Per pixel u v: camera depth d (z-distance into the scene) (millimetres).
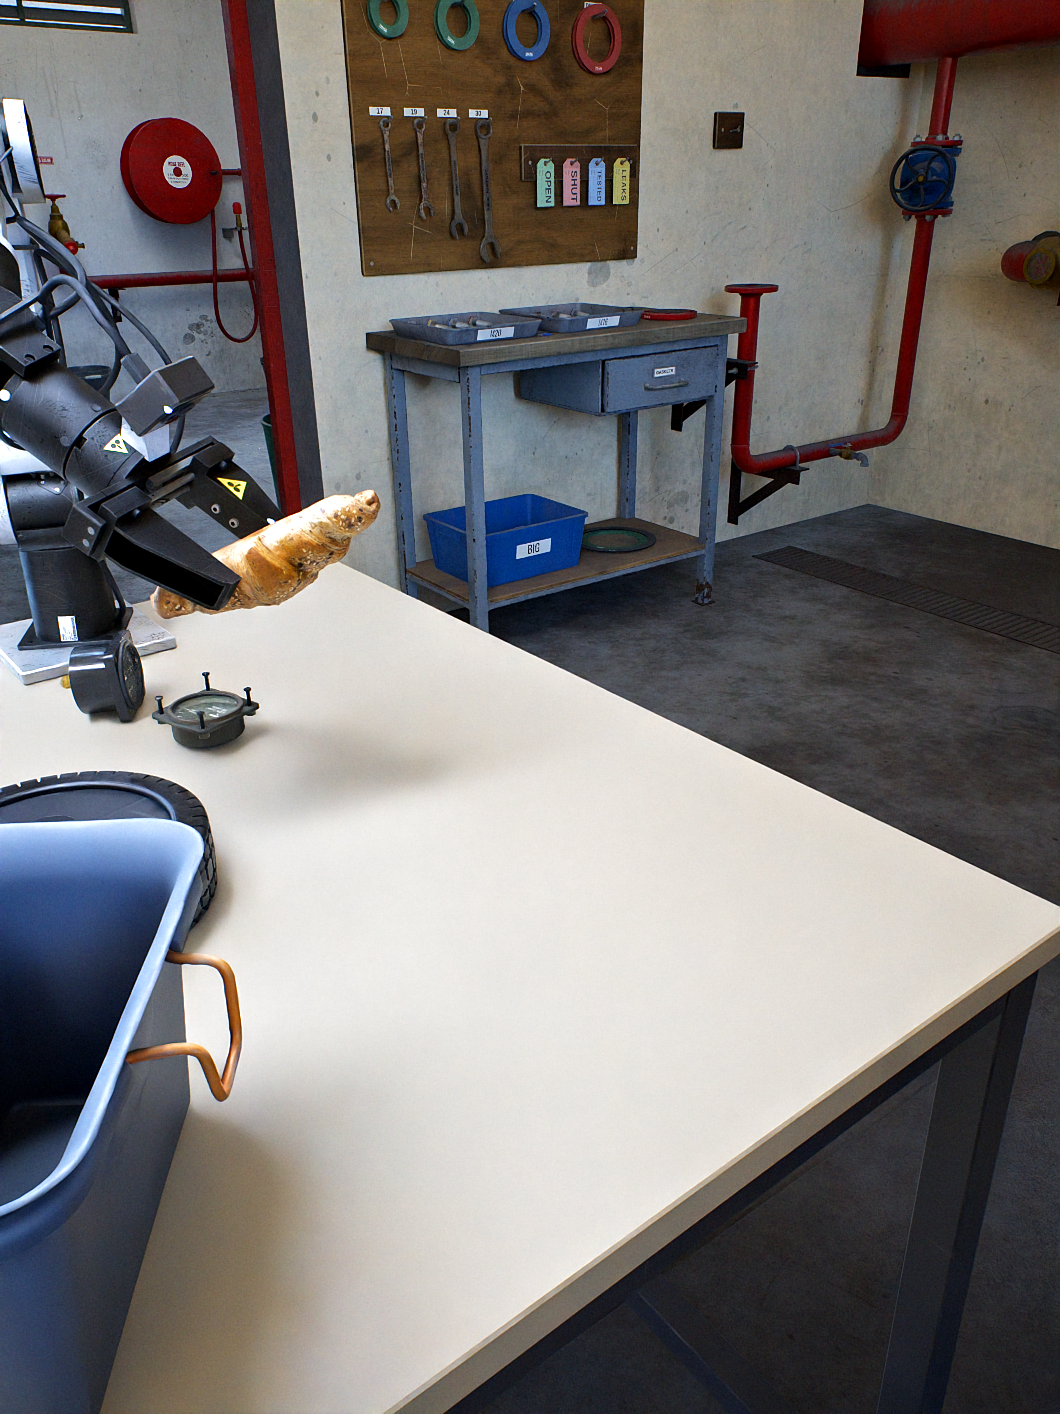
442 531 3113
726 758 824
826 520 4356
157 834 482
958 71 3810
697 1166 484
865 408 4350
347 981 600
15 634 1047
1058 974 1861
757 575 3765
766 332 3894
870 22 3672
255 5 2680
